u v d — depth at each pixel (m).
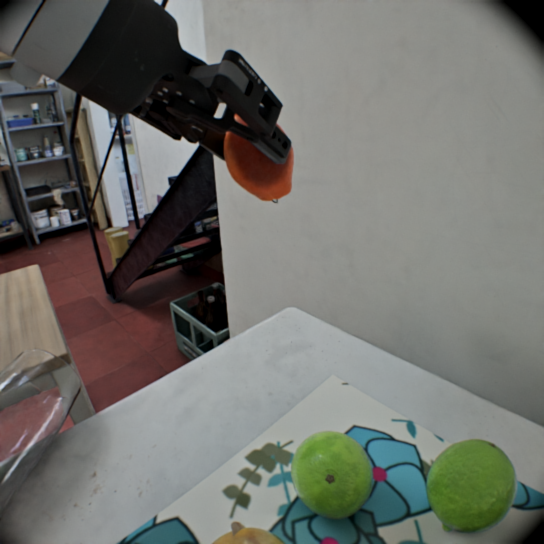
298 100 0.420
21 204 3.399
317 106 0.403
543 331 0.296
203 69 0.189
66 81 0.173
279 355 0.357
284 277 0.562
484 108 0.273
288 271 0.549
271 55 0.424
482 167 0.293
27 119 2.942
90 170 3.387
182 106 0.213
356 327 0.481
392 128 0.345
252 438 0.266
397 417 0.275
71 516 0.206
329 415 0.282
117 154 3.973
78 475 0.235
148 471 0.240
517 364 0.325
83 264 2.797
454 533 0.185
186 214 1.106
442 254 0.352
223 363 0.349
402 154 0.347
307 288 0.529
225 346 0.375
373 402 0.292
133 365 1.617
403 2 0.285
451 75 0.282
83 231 3.661
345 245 0.446
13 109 3.054
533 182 0.264
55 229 3.438
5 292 0.467
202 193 0.991
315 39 0.370
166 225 1.248
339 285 0.478
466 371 0.373
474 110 0.280
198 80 0.193
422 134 0.324
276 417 0.284
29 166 3.350
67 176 3.660
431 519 0.196
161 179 2.472
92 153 3.455
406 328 0.418
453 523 0.171
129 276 1.809
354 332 0.487
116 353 1.705
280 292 0.584
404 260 0.389
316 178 0.443
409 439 0.254
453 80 0.283
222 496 0.221
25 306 0.427
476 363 0.361
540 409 0.317
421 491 0.215
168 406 0.299
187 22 1.666
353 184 0.405
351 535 0.193
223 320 1.672
